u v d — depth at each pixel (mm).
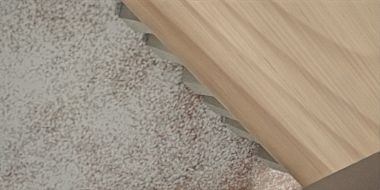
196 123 270
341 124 202
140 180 271
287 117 194
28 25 232
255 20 179
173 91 262
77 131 253
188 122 268
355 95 200
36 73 239
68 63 242
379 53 197
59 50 239
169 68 257
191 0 170
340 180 57
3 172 248
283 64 187
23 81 238
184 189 280
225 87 186
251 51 182
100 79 249
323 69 192
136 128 262
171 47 181
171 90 261
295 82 190
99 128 255
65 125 250
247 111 191
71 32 239
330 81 195
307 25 185
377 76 200
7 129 242
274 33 182
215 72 183
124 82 252
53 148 252
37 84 240
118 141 260
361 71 197
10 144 245
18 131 244
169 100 262
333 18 187
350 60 195
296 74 190
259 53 183
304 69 190
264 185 294
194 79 253
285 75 188
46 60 238
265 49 183
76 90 247
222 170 283
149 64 254
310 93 194
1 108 239
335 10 187
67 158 255
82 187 262
